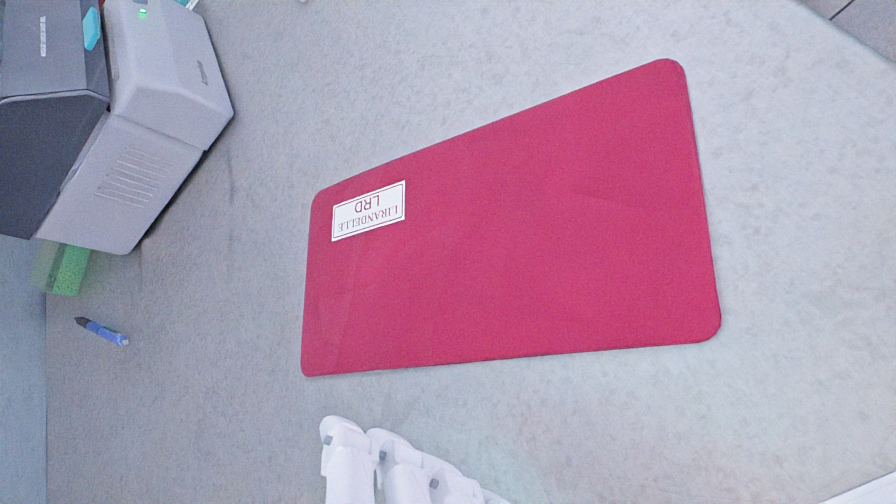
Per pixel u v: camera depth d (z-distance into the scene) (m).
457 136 0.305
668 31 0.247
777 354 0.193
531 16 0.299
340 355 0.321
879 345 0.177
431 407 0.280
